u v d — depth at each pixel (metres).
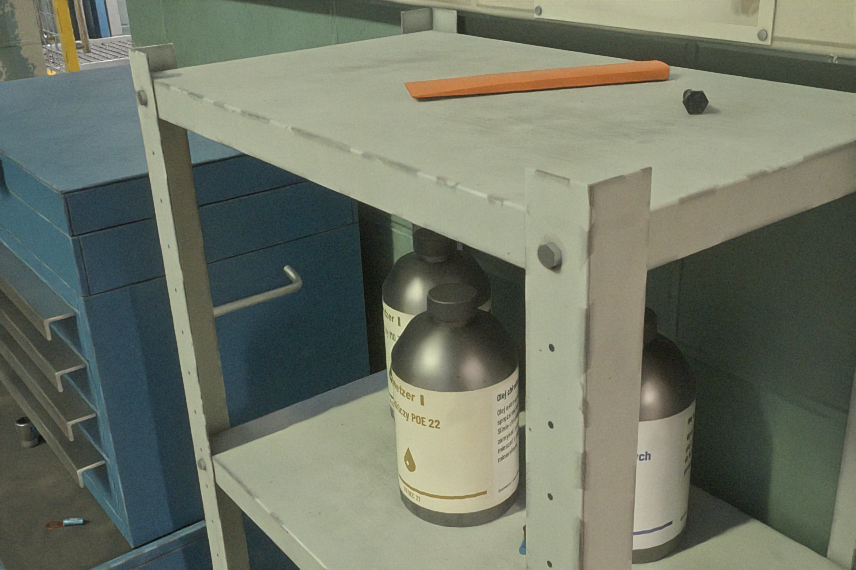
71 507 1.096
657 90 0.627
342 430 0.900
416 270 0.843
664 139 0.515
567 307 0.411
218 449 0.879
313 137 0.556
